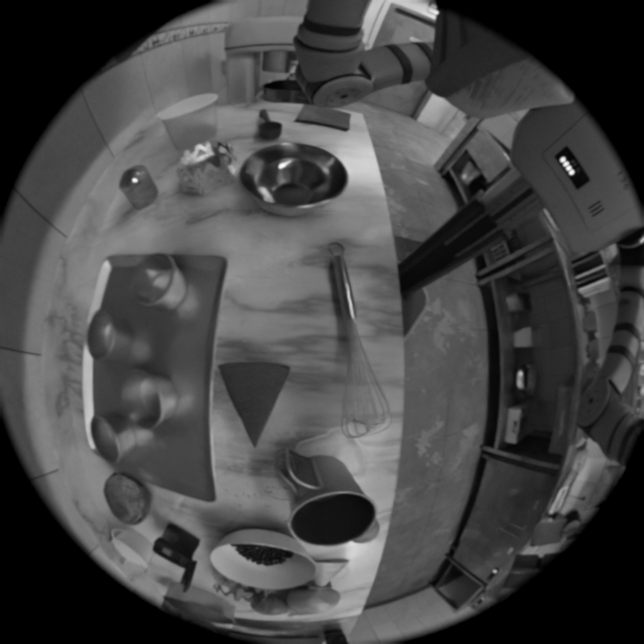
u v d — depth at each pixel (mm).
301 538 143
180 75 235
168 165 326
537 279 1251
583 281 599
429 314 1371
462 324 1417
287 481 161
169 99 286
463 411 1271
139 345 248
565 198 134
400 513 1016
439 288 1438
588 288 567
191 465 225
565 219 158
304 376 292
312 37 61
